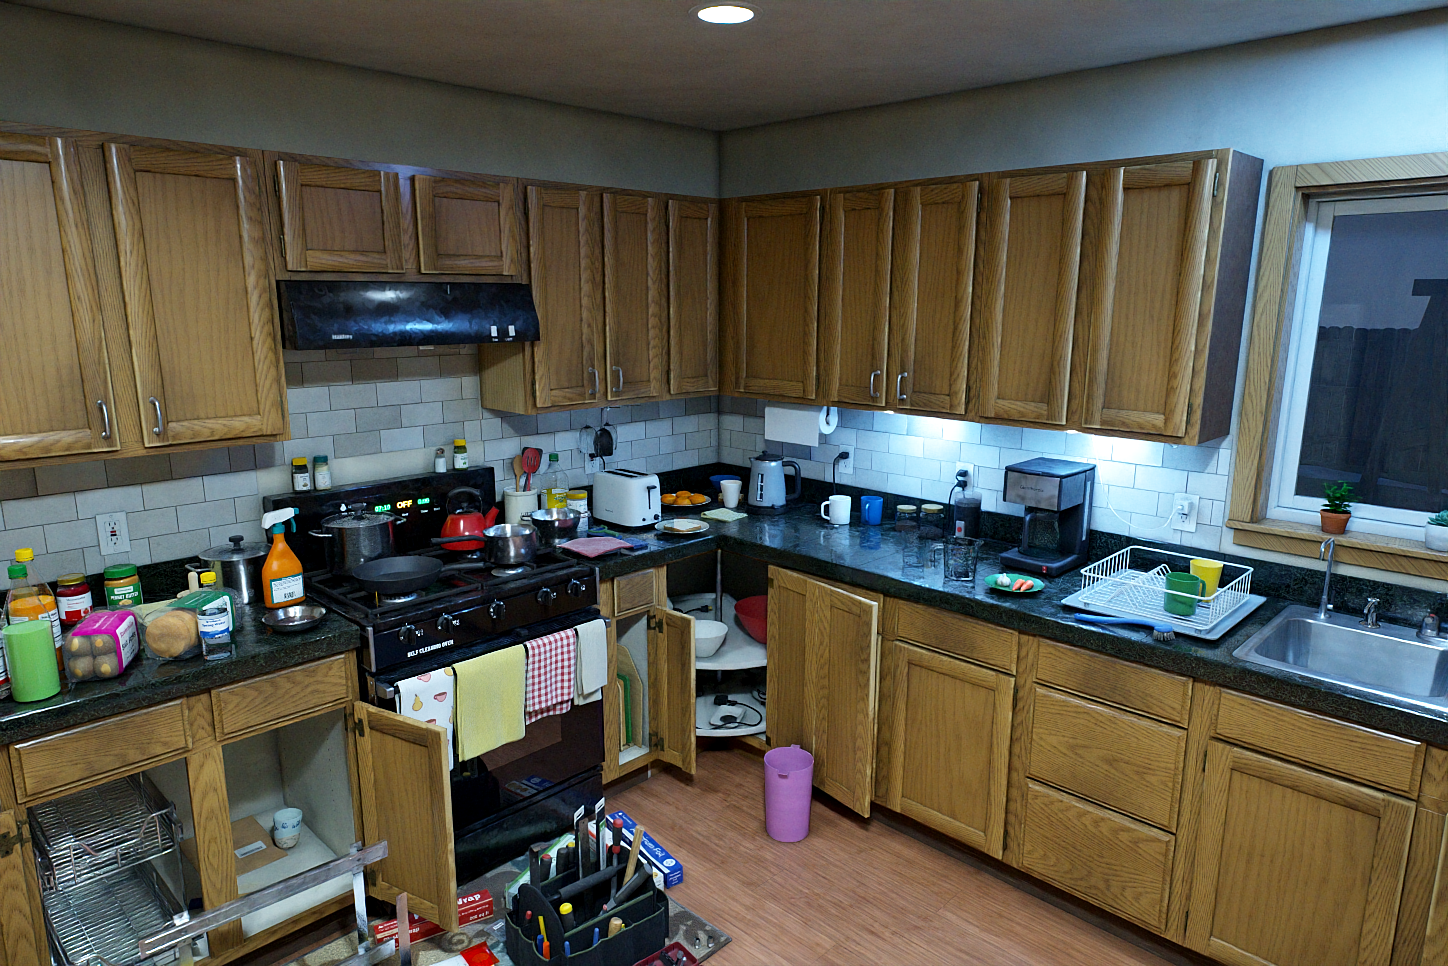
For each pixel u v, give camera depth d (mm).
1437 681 2296
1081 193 2577
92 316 2167
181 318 2304
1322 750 2090
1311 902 2162
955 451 3342
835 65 2770
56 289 2118
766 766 3022
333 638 2369
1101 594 2679
